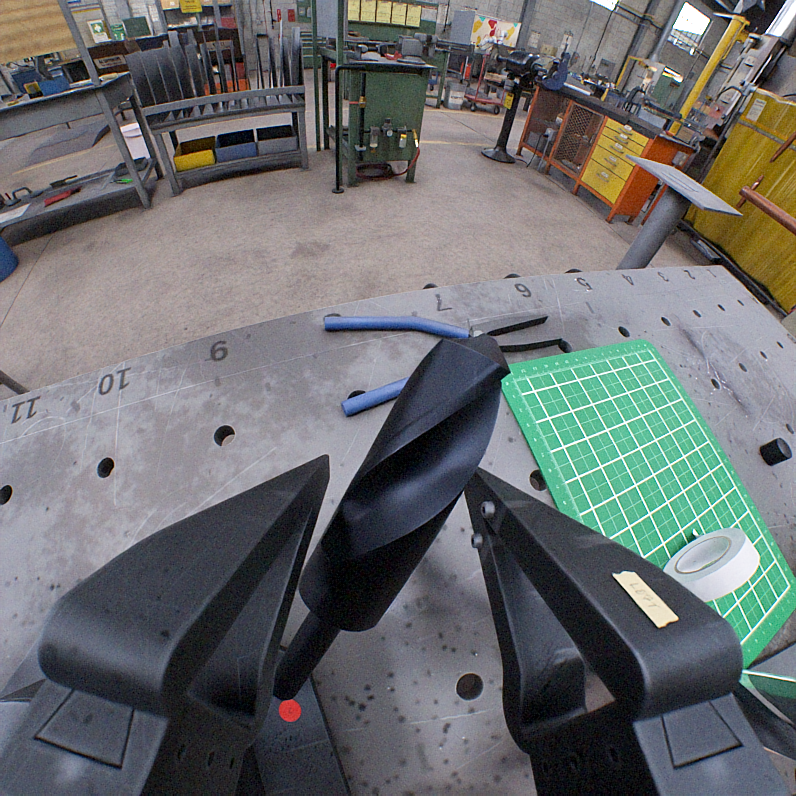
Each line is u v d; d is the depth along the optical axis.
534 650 0.059
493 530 0.084
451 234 1.916
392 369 0.254
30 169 2.567
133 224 1.820
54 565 0.147
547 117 2.821
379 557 0.080
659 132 1.701
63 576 0.145
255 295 1.482
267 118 3.326
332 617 0.082
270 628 0.060
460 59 7.325
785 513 0.212
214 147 2.058
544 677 0.056
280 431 0.219
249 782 0.094
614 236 2.309
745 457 0.243
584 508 0.205
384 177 2.328
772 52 1.375
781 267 1.747
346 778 0.115
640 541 0.193
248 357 0.248
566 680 0.056
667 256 2.320
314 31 1.733
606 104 1.966
